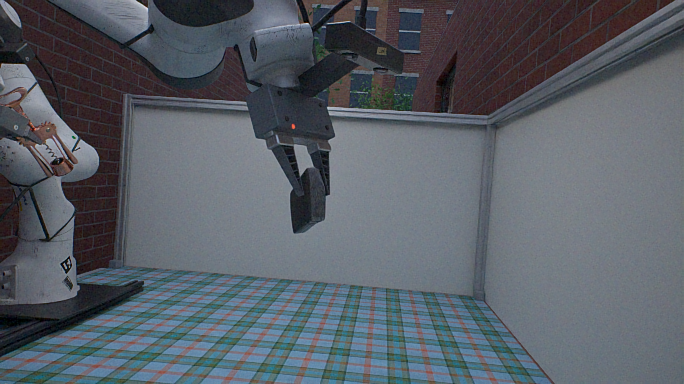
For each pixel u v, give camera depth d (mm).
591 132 863
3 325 1076
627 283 706
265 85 538
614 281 743
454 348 1113
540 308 1060
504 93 2189
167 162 1738
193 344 1025
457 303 1536
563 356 919
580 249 873
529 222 1178
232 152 1717
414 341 1140
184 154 1732
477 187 1647
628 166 726
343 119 1681
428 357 1043
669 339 601
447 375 954
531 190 1180
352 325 1228
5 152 1051
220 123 1719
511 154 1391
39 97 1176
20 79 1160
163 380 847
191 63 601
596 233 814
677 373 583
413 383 904
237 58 5512
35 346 967
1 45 870
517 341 1200
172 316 1205
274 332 1134
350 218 1686
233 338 1076
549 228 1038
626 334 700
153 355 954
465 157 1649
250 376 885
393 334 1180
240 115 1712
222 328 1138
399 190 1670
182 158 1733
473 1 3132
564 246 948
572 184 930
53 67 2449
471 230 1652
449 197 1656
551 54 1631
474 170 1647
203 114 1723
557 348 951
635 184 703
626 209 723
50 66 2427
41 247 1133
